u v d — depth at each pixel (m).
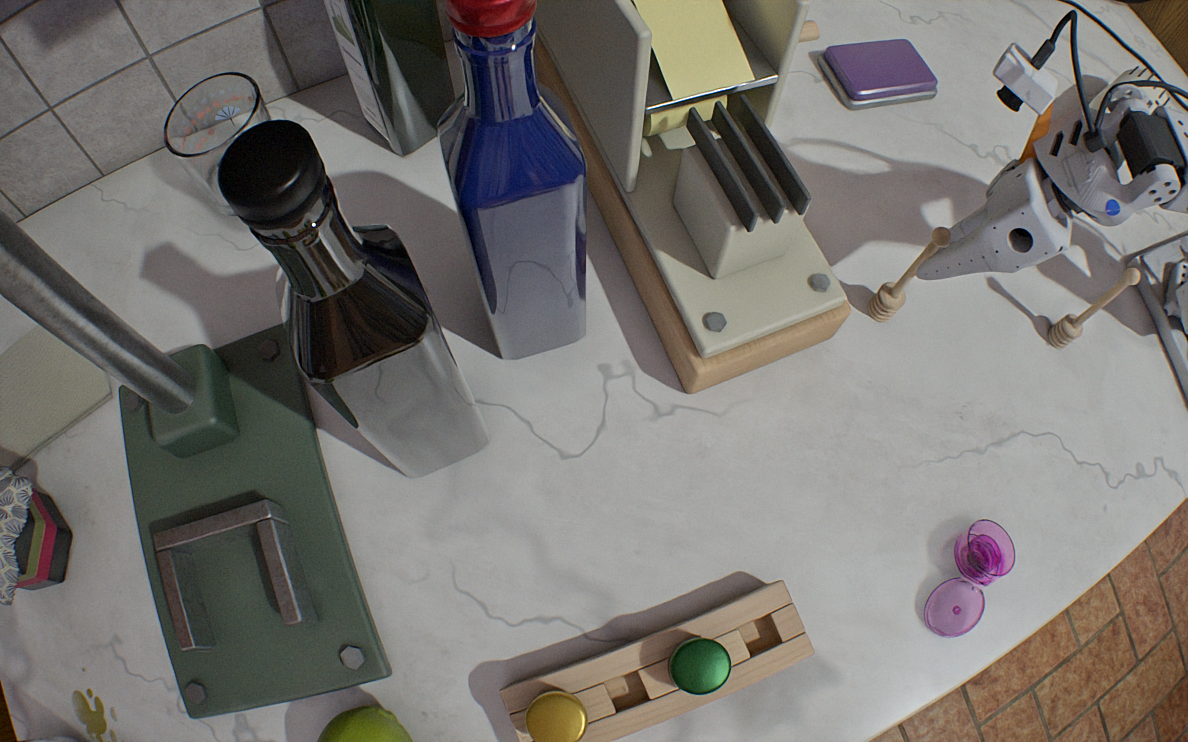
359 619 0.374
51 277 0.249
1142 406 0.445
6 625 0.354
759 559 0.407
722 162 0.367
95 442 0.424
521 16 0.230
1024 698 1.102
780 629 0.361
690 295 0.418
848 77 0.548
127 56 0.438
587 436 0.439
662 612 0.393
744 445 0.438
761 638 0.373
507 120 0.274
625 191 0.449
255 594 0.376
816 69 0.577
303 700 0.361
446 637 0.384
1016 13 0.638
